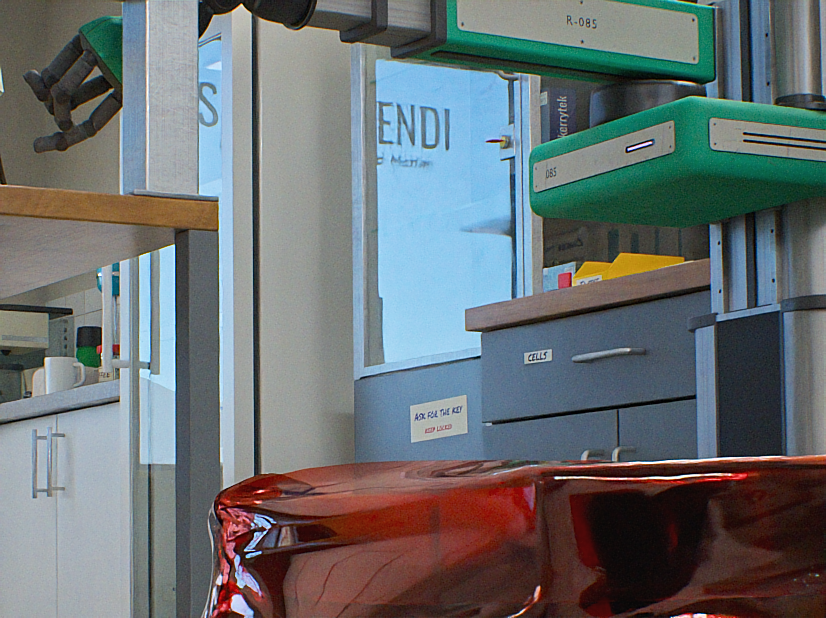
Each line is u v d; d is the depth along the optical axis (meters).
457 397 4.461
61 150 2.600
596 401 3.840
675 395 3.661
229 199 4.924
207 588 2.402
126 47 2.469
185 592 2.402
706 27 2.890
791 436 2.850
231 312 4.901
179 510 2.420
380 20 2.648
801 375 2.842
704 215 2.940
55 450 5.858
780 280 2.892
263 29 4.976
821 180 2.736
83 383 5.863
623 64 2.819
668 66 2.854
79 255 2.593
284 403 4.939
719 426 2.976
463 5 2.700
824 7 2.883
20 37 7.433
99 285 6.118
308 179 5.005
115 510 5.538
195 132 2.448
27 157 7.418
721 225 2.991
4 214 2.323
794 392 2.848
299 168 4.996
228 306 4.914
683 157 2.657
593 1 2.799
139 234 2.452
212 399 2.420
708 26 2.892
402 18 2.666
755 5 2.954
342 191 5.043
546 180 2.904
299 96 5.008
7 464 6.130
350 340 5.028
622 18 2.821
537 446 3.982
